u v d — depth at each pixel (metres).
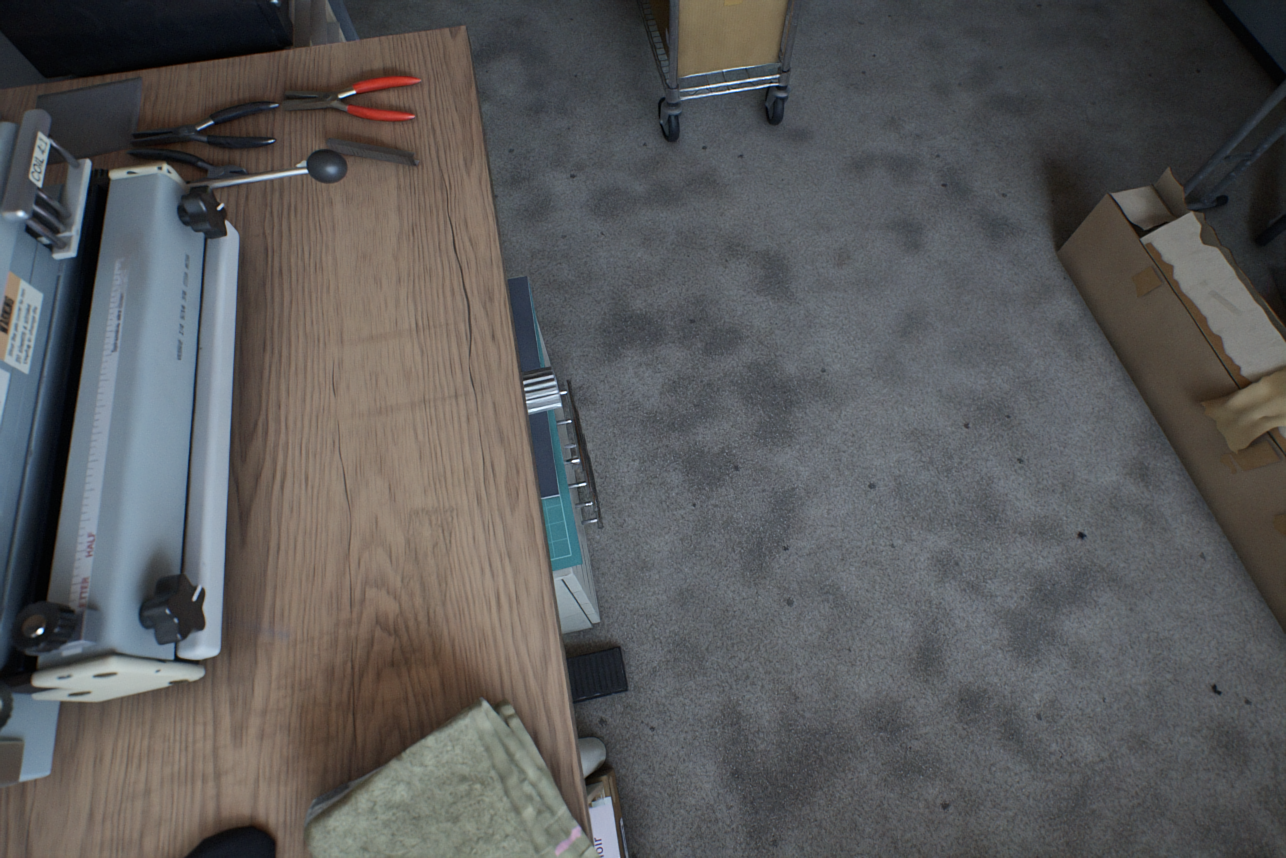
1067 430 1.652
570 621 1.319
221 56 0.916
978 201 1.949
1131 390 1.699
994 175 1.990
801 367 1.718
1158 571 1.511
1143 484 1.596
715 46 1.802
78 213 0.578
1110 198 1.653
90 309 0.577
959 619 1.464
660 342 1.745
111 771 0.524
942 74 2.165
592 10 2.279
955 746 1.361
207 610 0.528
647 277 1.829
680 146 2.027
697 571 1.502
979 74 2.167
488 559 0.595
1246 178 1.994
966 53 2.207
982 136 2.055
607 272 1.834
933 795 1.325
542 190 1.952
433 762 0.485
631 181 1.969
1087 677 1.418
